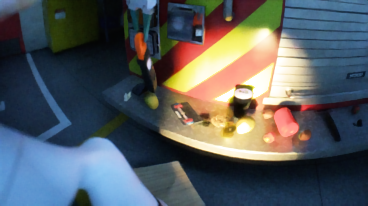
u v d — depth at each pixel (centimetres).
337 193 26.2
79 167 7.5
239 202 35.0
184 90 74.0
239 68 66.1
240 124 48.3
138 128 85.8
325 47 58.7
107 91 58.7
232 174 56.4
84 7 199.9
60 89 84.0
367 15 52.2
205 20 66.6
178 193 24.8
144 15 43.8
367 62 51.7
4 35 66.9
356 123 38.5
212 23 67.6
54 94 73.1
